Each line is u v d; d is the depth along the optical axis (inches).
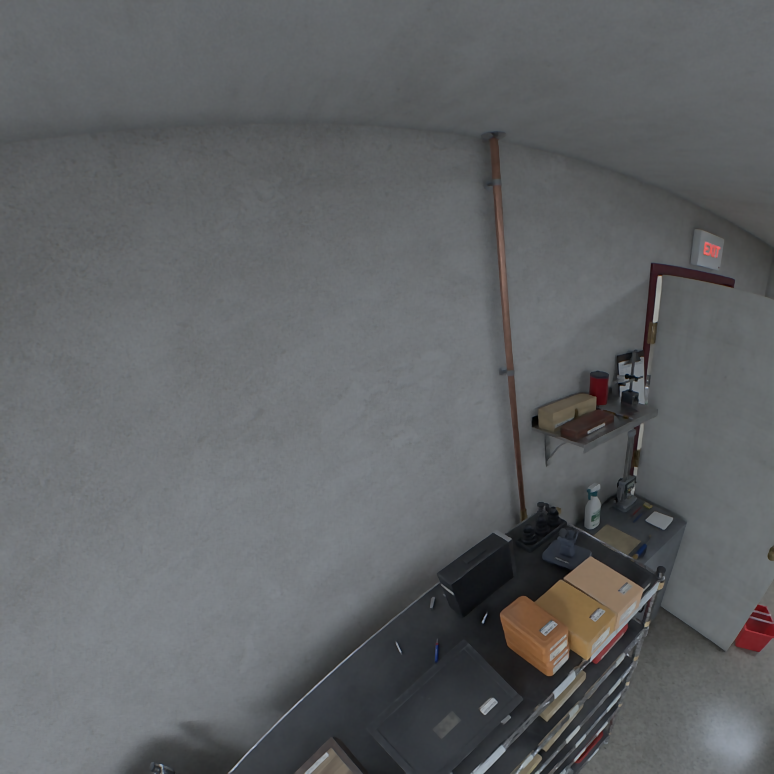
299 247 13.46
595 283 36.66
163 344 11.11
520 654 31.89
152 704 24.00
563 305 36.48
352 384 26.21
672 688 93.02
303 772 22.40
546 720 38.42
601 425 47.44
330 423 27.16
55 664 13.36
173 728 27.25
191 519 20.99
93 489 12.13
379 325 23.83
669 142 13.67
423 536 45.88
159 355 11.36
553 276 31.99
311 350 20.93
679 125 10.78
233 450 21.10
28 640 10.84
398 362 28.10
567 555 37.91
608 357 49.50
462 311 28.60
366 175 11.86
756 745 83.96
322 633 40.93
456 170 15.26
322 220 12.88
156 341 10.59
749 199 24.32
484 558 32.13
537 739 37.59
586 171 21.21
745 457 58.65
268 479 25.49
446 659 27.92
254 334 16.16
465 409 38.20
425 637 33.60
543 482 58.48
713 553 79.97
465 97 7.98
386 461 34.85
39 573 10.48
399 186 14.06
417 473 39.09
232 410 18.91
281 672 38.27
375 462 33.87
